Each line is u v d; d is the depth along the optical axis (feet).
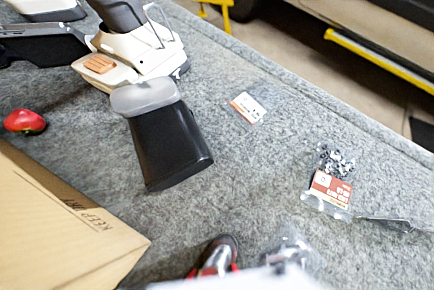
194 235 0.507
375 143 0.830
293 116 0.818
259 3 4.946
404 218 0.661
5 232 0.273
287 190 0.629
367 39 3.696
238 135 0.708
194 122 0.604
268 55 4.956
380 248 0.588
